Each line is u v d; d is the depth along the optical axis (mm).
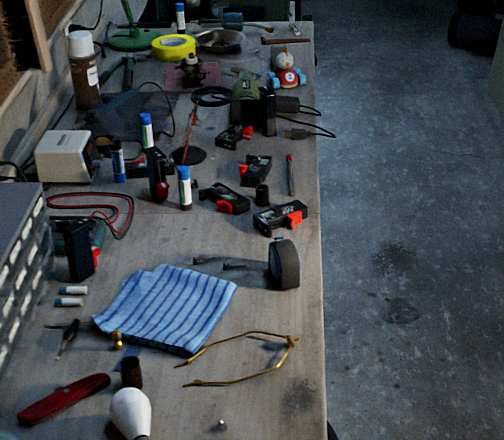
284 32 2718
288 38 2670
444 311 2942
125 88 2338
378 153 3948
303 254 1652
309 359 1394
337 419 2526
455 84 4593
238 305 1522
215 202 1826
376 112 4326
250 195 1851
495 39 4844
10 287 1401
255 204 1818
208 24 2709
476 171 3773
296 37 2675
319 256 1644
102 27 2786
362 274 3143
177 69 2466
